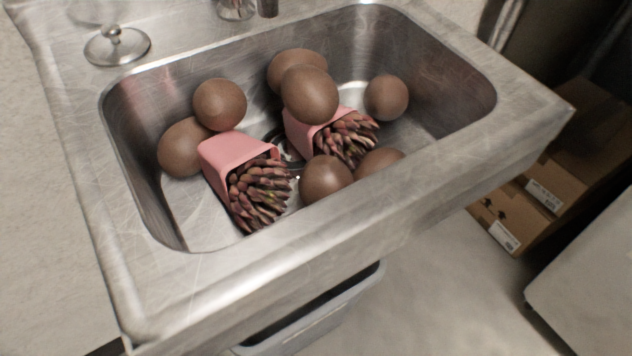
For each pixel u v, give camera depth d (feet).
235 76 1.572
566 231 4.360
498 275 4.019
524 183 3.672
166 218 1.395
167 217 1.433
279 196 1.404
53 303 2.490
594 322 2.956
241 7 1.513
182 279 0.901
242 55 1.528
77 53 1.380
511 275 4.024
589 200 3.975
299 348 3.381
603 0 3.736
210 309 0.861
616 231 2.471
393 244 1.270
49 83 1.274
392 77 1.682
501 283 3.969
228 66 1.526
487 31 3.014
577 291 2.964
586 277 2.833
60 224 2.070
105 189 1.041
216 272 0.914
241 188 1.280
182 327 0.841
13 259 2.065
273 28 1.527
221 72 1.526
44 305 2.457
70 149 1.112
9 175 1.722
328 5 1.622
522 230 3.844
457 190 1.212
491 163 1.208
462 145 1.179
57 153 1.772
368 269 2.965
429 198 1.120
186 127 1.468
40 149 1.714
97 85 1.284
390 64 1.800
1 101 1.494
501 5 2.868
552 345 3.625
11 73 1.446
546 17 3.365
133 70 1.341
